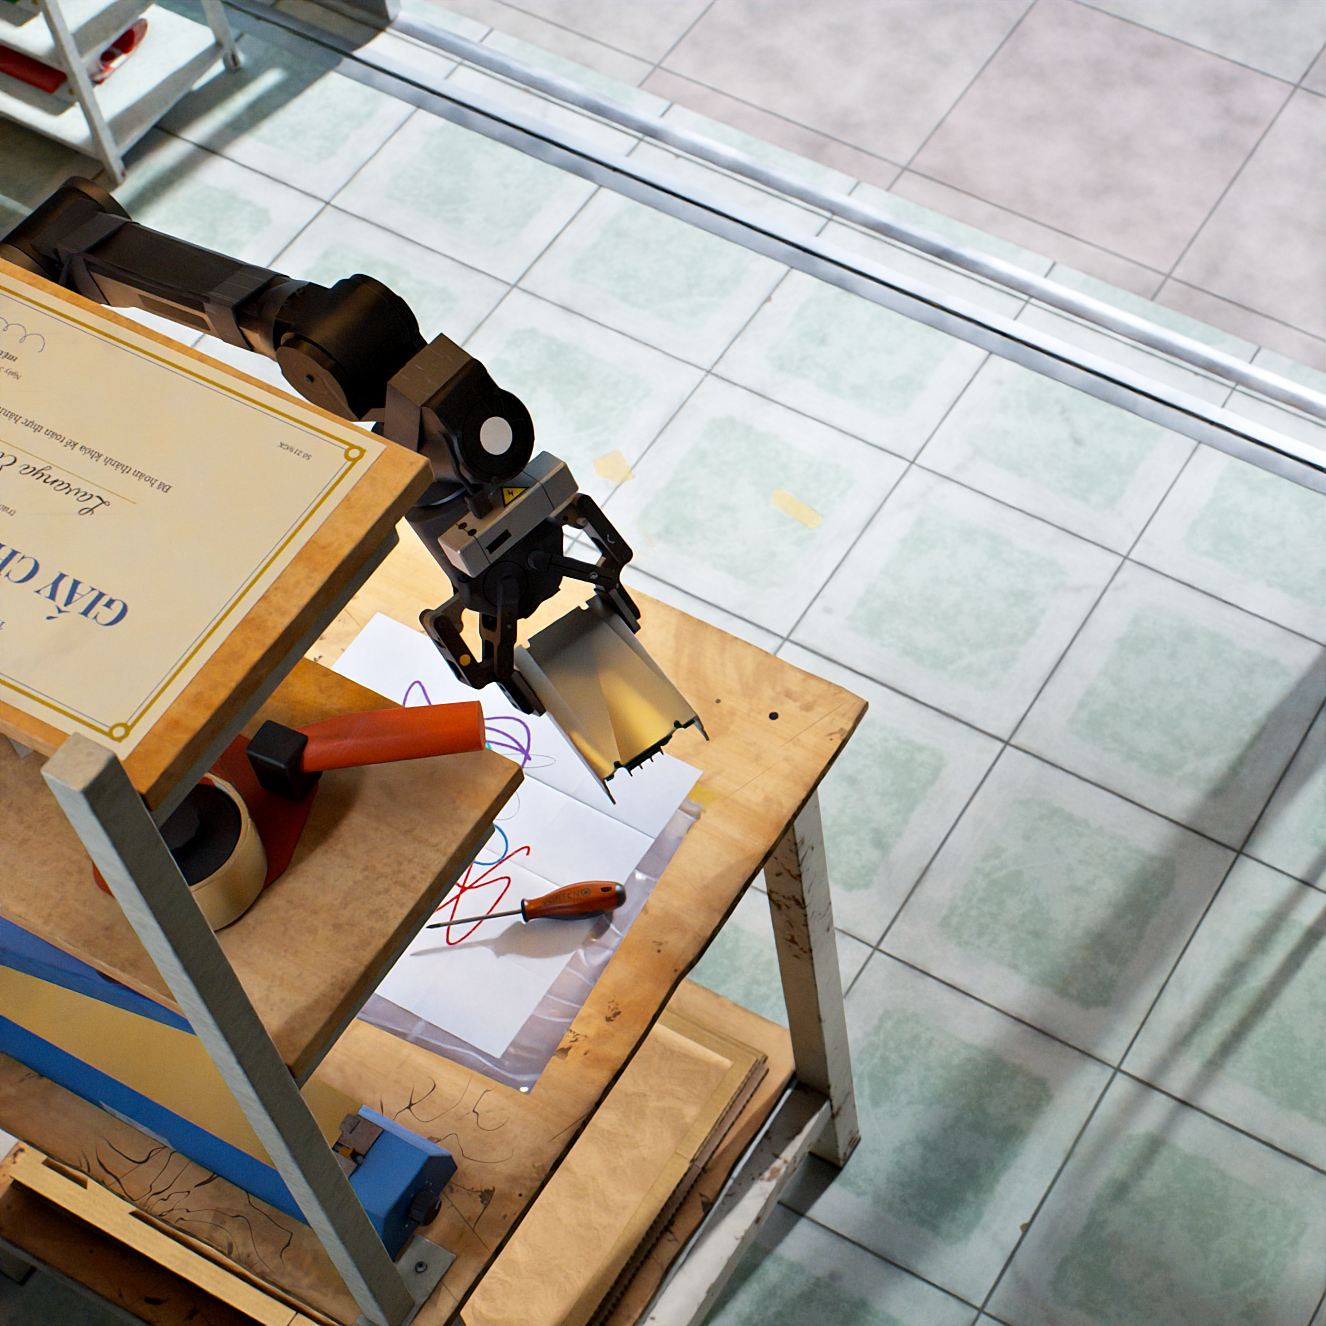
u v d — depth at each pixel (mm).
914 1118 2761
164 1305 2430
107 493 1308
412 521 1675
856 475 3241
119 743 1226
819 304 3398
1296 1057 2808
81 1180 2462
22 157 3521
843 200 3495
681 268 3429
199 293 1654
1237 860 2943
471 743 1542
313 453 1325
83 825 1202
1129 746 3026
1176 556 3180
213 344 3343
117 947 1498
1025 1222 2699
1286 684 3078
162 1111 1794
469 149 3543
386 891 1522
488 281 3411
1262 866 2939
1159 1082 2789
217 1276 2413
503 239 3452
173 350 1361
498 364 3332
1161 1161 2739
